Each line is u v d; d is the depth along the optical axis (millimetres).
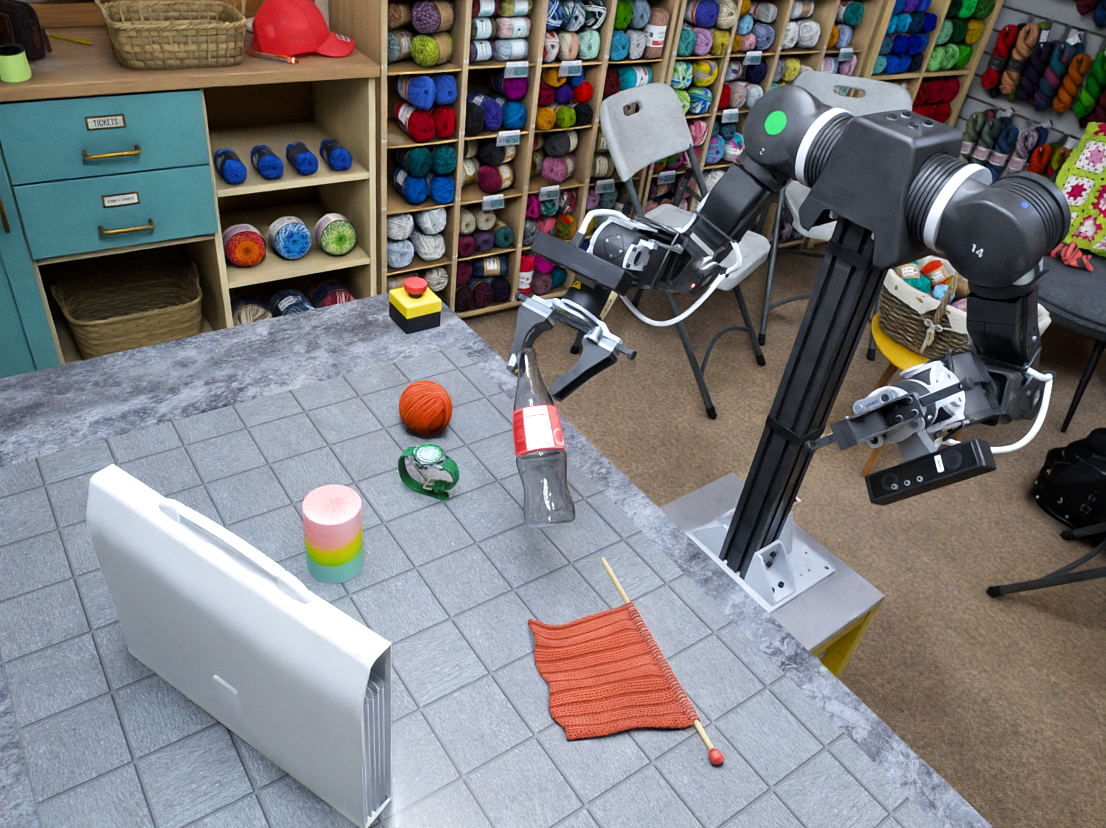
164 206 1968
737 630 999
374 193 2281
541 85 2489
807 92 1032
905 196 930
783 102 1045
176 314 2217
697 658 959
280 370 1307
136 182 1902
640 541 1099
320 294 2514
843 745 889
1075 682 1904
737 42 2799
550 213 2772
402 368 1347
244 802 765
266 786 780
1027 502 2420
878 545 2198
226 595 679
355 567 985
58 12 1985
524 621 972
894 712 1782
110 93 1759
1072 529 2291
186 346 1328
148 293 2425
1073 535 2281
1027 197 862
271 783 783
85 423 1155
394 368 1344
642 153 2477
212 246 2156
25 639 871
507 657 929
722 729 888
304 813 764
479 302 2798
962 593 2092
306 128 2444
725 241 1149
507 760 831
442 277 2665
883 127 927
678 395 2643
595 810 800
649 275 1053
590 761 841
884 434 813
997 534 2290
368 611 956
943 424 862
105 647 876
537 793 807
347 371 1326
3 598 908
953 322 2128
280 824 753
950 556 2196
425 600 979
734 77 2909
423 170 2395
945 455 796
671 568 1067
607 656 937
